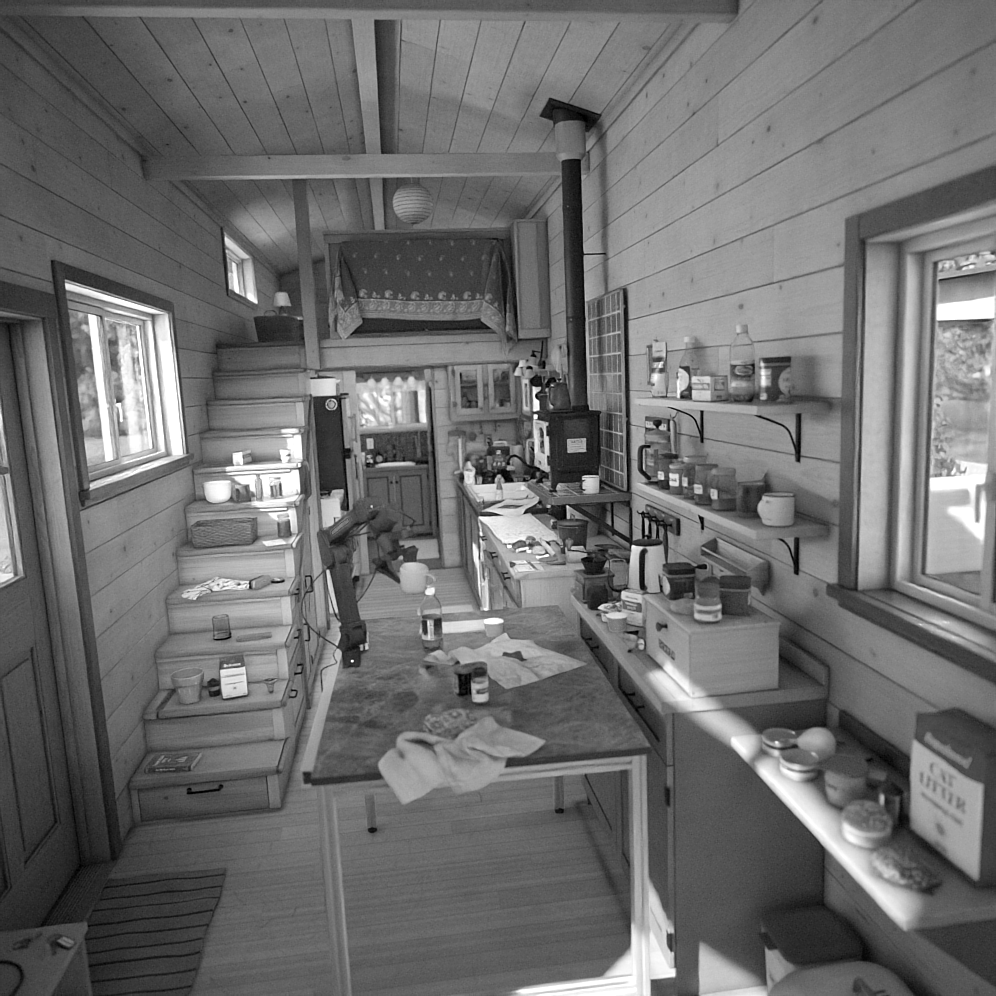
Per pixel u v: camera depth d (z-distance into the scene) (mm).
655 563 3050
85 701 2968
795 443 2283
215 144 4375
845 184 1969
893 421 1971
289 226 6854
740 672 2157
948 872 1506
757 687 2171
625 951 2475
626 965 2417
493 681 2414
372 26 3257
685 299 3071
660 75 3186
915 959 1884
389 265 5513
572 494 3975
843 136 1964
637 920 2029
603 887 2787
